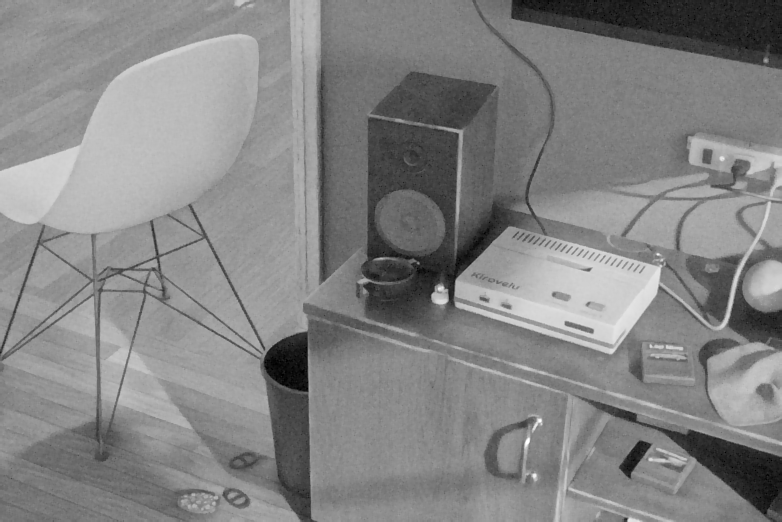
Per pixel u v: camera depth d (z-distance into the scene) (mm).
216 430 2676
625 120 2135
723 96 2041
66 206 2373
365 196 2444
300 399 2364
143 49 4417
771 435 1749
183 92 2334
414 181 2016
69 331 2973
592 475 2007
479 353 1901
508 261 2013
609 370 1870
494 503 2022
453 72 2241
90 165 2317
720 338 1944
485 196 2154
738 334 1954
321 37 2331
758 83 2006
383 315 1982
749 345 1880
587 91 2142
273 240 3338
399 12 2237
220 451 2619
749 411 1789
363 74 2326
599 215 2235
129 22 4629
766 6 1875
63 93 4098
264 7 4780
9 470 2559
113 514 2457
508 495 2001
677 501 1960
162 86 2289
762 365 1829
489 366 1902
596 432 2068
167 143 2373
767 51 1903
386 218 2060
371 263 2041
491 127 2104
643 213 2195
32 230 3362
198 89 2356
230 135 2496
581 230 2215
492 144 2131
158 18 4667
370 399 2043
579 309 1901
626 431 2101
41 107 4006
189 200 2555
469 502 2045
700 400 1813
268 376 2391
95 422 2692
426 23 2222
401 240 2070
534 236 2080
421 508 2098
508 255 2029
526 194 2156
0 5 4754
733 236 2139
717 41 1930
